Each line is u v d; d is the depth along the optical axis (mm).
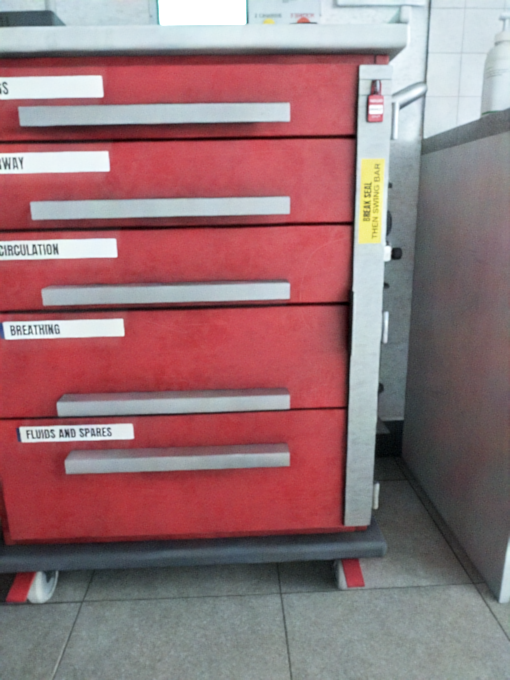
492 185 910
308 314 757
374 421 799
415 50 1195
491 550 950
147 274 731
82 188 695
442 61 1195
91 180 693
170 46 646
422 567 1023
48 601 951
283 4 850
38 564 838
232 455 778
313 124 686
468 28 1178
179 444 806
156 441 803
